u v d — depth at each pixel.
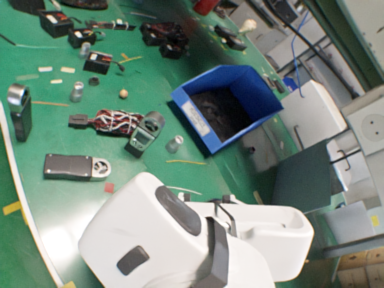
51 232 0.329
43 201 0.335
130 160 0.462
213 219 0.122
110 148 0.444
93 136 0.429
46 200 0.339
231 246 0.111
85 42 0.463
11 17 0.384
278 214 0.206
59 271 0.316
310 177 0.608
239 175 0.651
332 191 0.933
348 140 2.628
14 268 0.796
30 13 0.410
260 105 0.724
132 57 0.567
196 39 0.824
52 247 0.322
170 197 0.111
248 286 0.091
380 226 2.267
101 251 0.110
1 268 0.759
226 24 1.156
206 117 0.618
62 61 0.428
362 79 0.385
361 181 2.674
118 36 0.566
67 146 0.390
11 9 0.391
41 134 0.362
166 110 0.569
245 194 0.638
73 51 0.455
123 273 0.106
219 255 0.091
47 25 0.405
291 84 2.630
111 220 0.104
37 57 0.390
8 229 0.832
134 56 0.573
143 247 0.102
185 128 0.586
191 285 0.090
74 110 0.418
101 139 0.438
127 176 0.447
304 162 0.678
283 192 0.679
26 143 0.339
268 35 2.409
